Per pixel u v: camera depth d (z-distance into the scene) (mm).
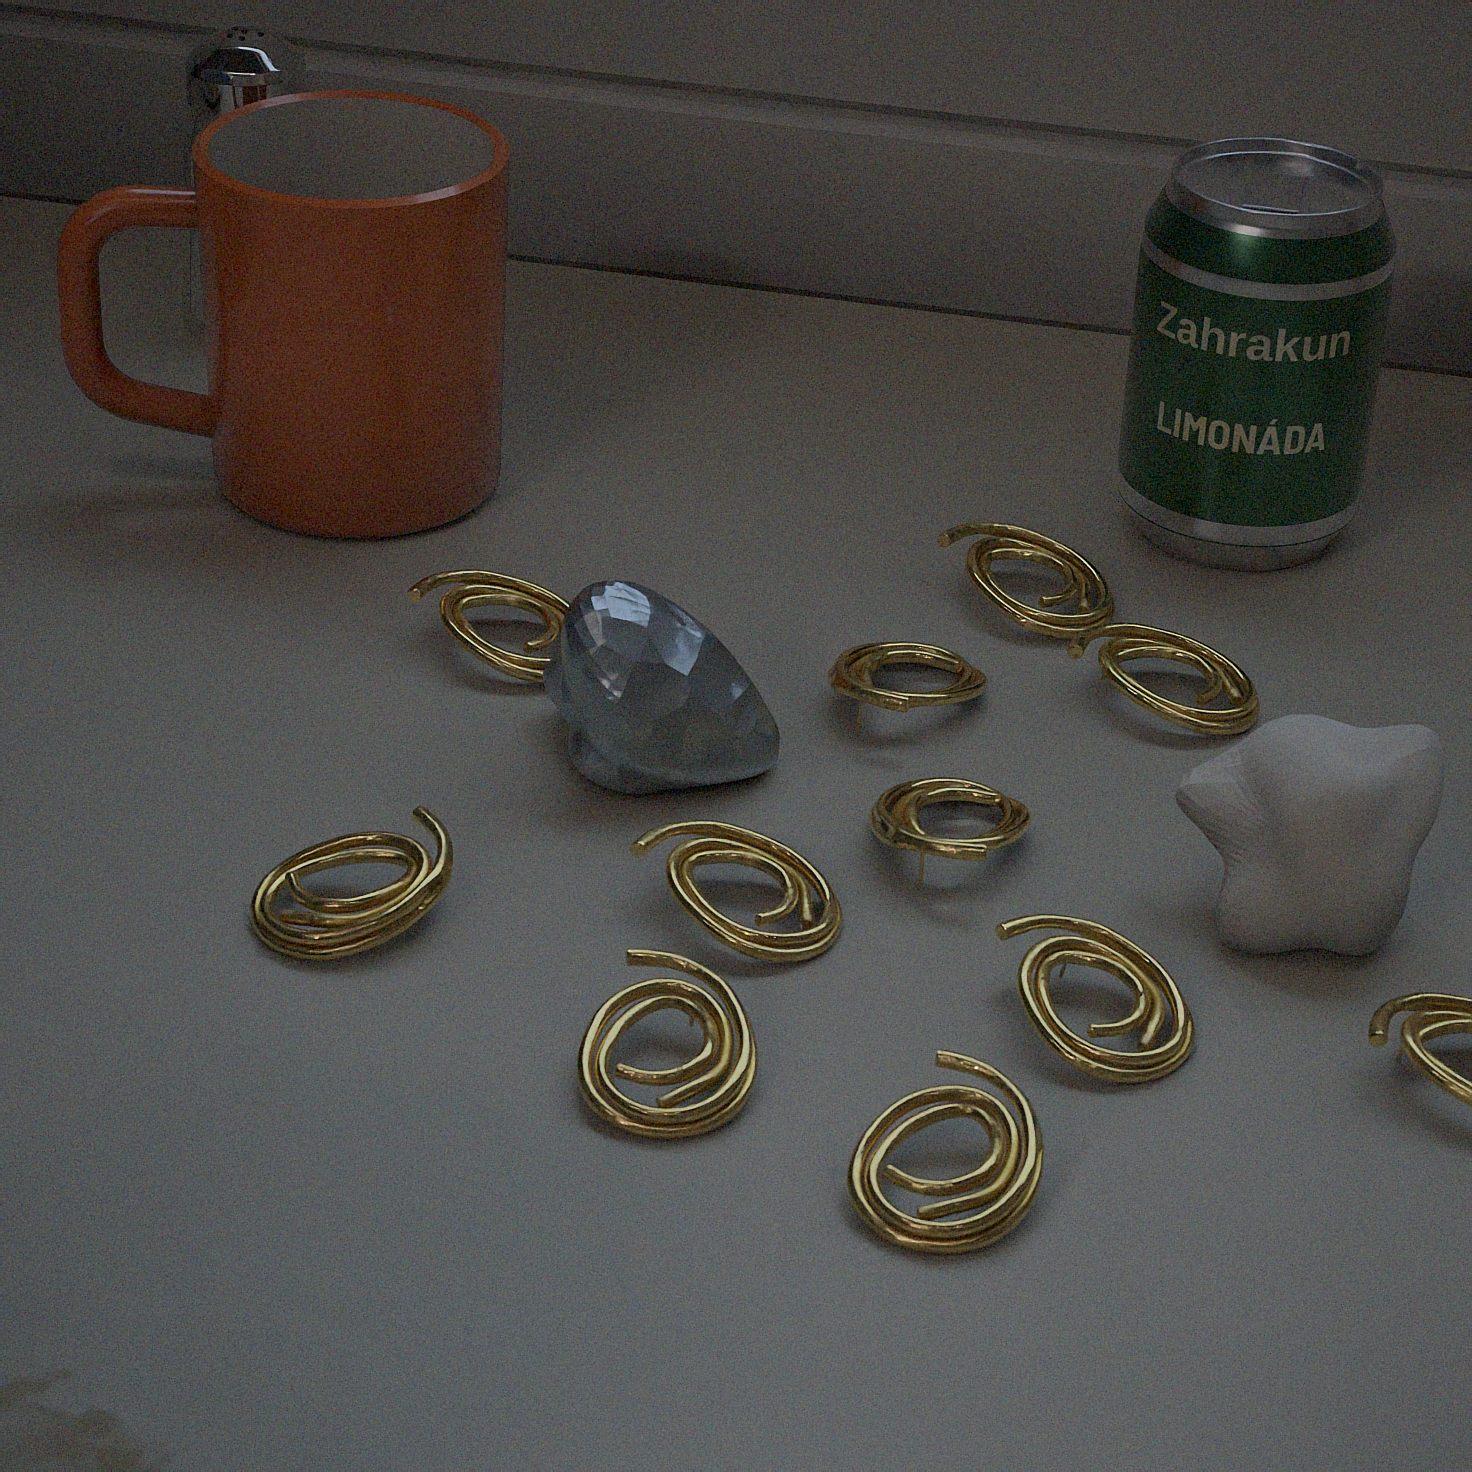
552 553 900
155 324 1012
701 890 766
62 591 872
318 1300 642
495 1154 682
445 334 877
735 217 1071
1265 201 865
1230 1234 669
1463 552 920
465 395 891
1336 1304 653
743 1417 619
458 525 911
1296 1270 661
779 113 1053
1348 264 860
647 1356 632
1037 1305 649
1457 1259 666
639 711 781
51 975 728
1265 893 743
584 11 1048
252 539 900
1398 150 1016
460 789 798
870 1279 654
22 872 761
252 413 887
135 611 864
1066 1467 612
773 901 763
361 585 881
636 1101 688
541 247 1090
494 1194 671
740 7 1037
